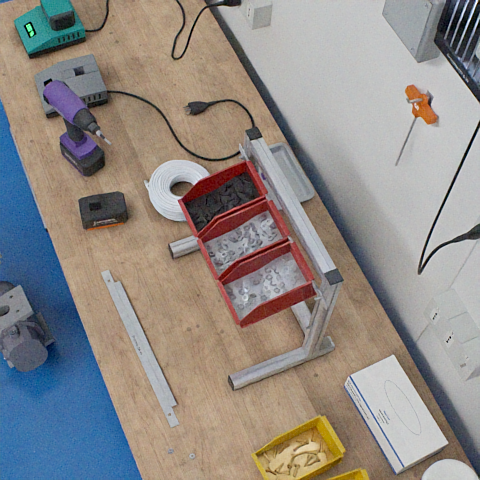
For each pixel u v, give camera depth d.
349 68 1.809
